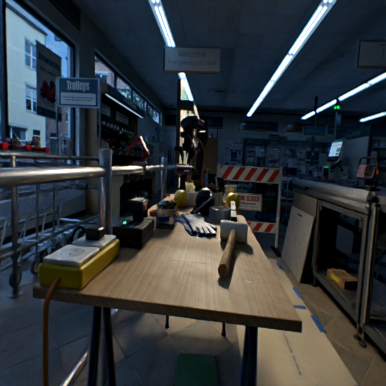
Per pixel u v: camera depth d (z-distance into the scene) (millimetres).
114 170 948
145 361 1422
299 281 2536
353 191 1790
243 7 4117
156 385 1275
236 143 11809
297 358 1515
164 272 565
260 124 11631
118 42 5646
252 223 3438
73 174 671
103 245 567
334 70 6441
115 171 956
